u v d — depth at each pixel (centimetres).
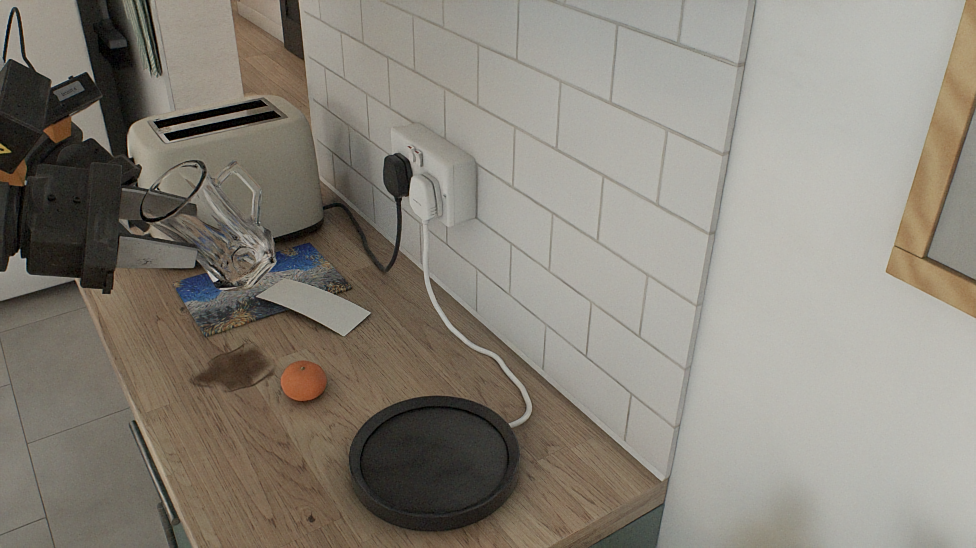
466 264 109.6
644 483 85.7
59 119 86.7
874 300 59.3
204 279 117.5
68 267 61.8
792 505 72.5
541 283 95.2
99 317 109.5
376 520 80.9
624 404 88.2
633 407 87.0
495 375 100.6
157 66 237.4
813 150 60.0
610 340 87.0
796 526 72.8
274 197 122.4
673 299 76.6
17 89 54.9
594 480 86.0
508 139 92.2
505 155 93.7
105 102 319.7
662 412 83.0
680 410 81.2
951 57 47.7
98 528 191.1
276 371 100.5
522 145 90.2
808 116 59.5
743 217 67.7
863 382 62.2
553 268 92.2
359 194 134.1
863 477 64.8
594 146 79.8
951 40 49.1
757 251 67.5
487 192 99.5
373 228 131.8
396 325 109.2
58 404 228.1
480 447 87.7
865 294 59.8
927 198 51.7
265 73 475.7
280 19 523.7
